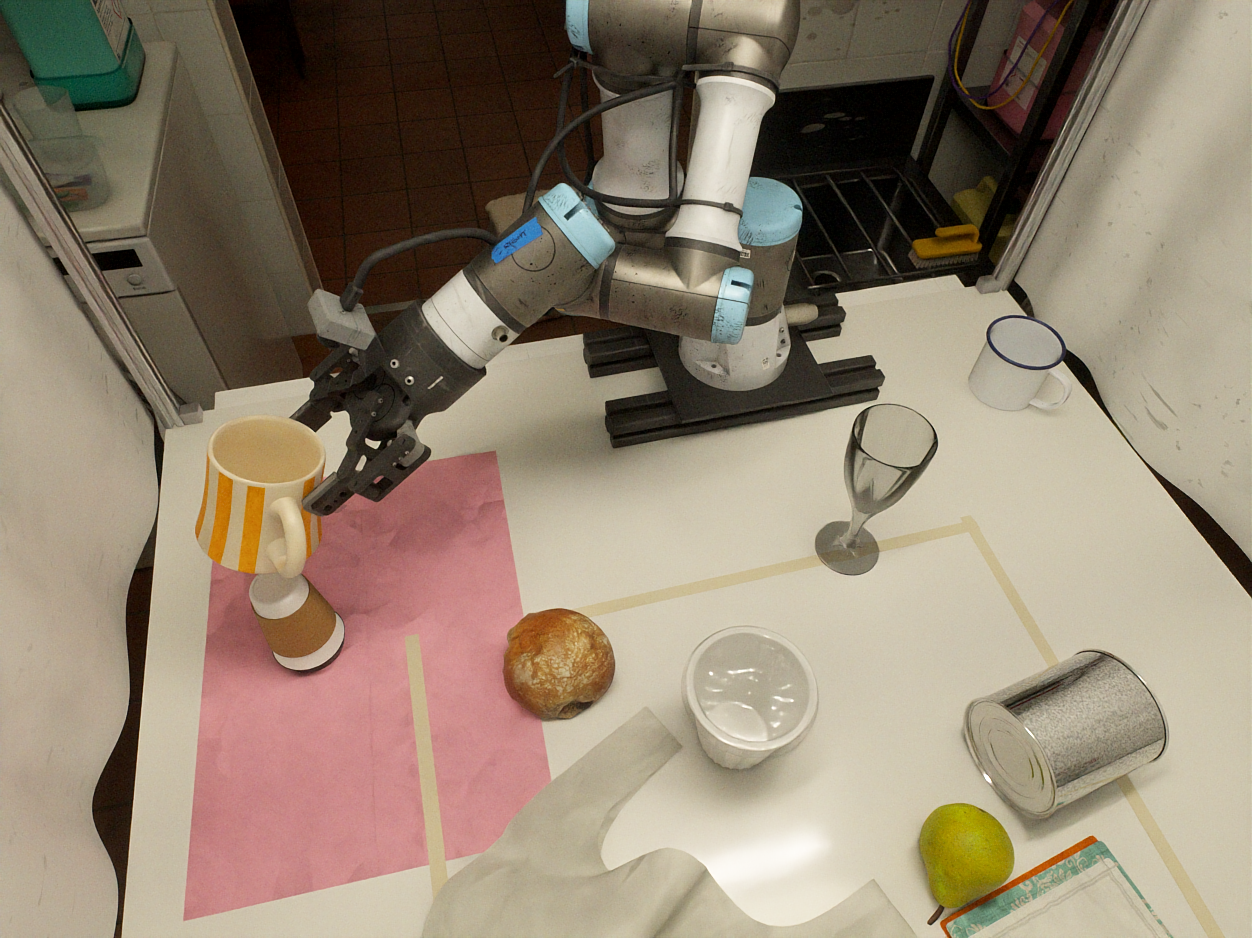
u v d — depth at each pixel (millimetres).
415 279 2437
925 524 911
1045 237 1092
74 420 749
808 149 2069
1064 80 1669
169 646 799
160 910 664
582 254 596
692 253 658
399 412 618
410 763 739
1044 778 673
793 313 964
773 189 846
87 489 768
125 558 831
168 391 933
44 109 1379
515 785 730
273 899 671
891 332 1093
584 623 773
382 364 610
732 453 963
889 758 755
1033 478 954
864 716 778
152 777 726
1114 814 731
